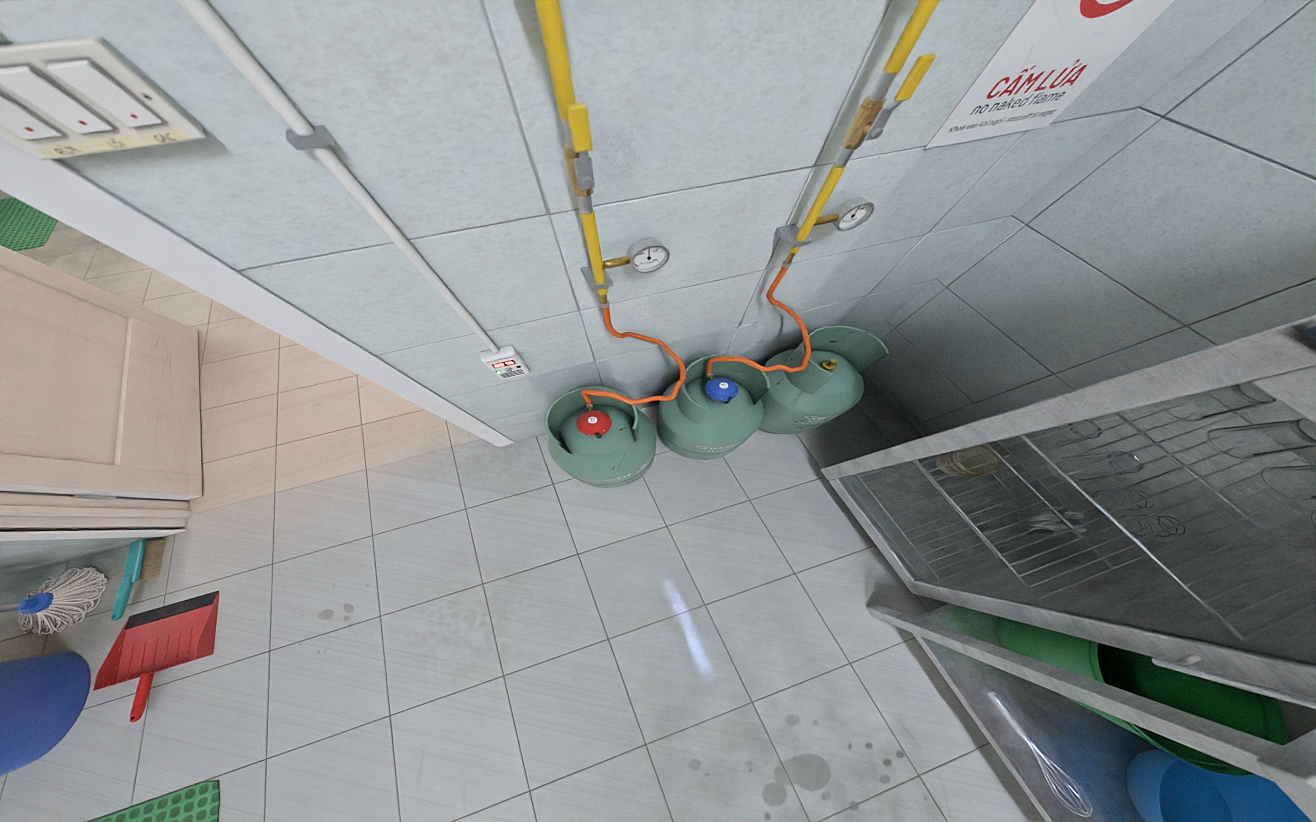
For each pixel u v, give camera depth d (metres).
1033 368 0.980
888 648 1.081
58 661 1.033
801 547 1.219
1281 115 0.545
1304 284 0.584
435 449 1.400
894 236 0.821
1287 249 0.585
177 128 0.306
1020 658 0.681
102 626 1.117
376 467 1.365
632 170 0.482
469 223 0.485
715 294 0.831
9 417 0.986
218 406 1.500
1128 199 0.711
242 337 1.678
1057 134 0.659
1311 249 0.567
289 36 0.288
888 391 1.483
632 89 0.393
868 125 0.457
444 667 1.062
